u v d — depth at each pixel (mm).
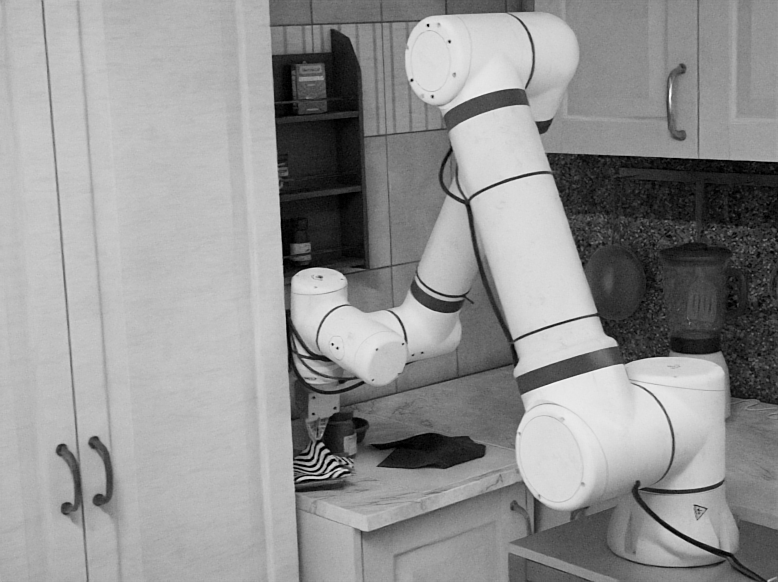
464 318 3577
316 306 2591
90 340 2360
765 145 2753
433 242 2529
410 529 2711
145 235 2410
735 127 2797
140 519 2459
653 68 2924
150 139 2398
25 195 2259
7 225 2250
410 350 2588
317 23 3189
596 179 3501
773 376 3210
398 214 3400
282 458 2646
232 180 2515
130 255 2395
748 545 2294
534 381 2130
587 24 3029
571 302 2139
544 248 2147
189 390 2498
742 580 2152
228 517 2581
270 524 2645
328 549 2678
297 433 3138
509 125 2177
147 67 2380
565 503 2101
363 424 3083
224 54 2478
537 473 2138
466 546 2819
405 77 3372
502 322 2219
